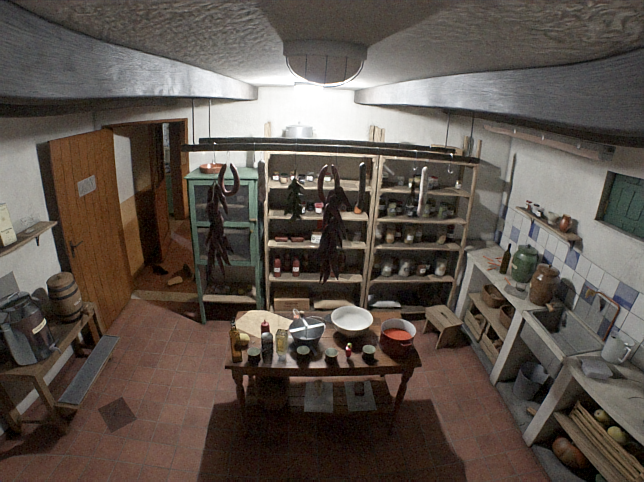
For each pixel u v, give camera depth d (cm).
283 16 46.9
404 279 341.6
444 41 54.4
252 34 60.8
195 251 305.1
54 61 38.7
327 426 232.2
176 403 238.8
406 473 192.0
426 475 189.1
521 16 31.9
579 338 207.1
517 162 313.3
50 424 195.9
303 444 215.8
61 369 239.3
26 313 167.7
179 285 407.4
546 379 227.9
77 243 258.3
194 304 371.9
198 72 112.9
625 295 175.5
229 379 271.3
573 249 231.4
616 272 184.4
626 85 38.2
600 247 200.2
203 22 47.8
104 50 50.5
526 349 249.9
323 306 349.2
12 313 162.6
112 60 54.0
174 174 591.4
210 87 132.3
